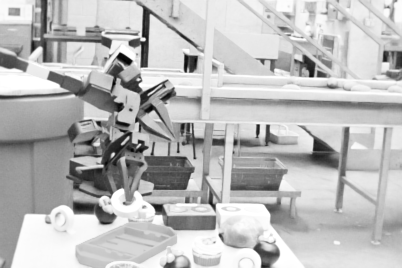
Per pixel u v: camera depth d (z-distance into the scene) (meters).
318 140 6.159
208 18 3.474
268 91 3.644
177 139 4.362
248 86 4.184
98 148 5.467
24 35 10.558
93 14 7.193
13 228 2.441
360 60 8.630
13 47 5.384
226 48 5.413
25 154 2.408
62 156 2.509
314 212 4.535
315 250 3.813
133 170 1.901
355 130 7.773
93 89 1.296
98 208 1.628
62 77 1.290
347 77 8.645
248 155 6.164
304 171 5.671
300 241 3.950
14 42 10.552
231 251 1.506
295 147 6.633
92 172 1.976
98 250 1.425
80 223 1.633
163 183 4.268
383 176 3.875
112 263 1.278
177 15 5.258
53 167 2.477
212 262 1.407
